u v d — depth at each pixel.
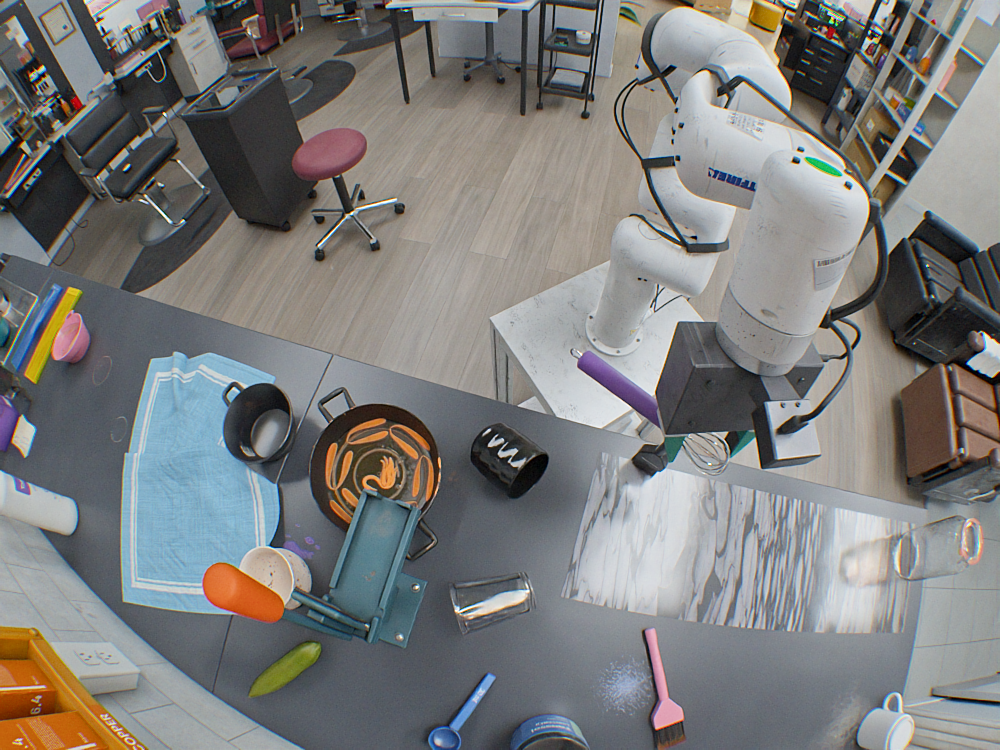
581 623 0.530
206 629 0.503
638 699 0.476
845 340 0.225
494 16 1.858
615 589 0.548
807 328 0.237
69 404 0.667
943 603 1.146
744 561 0.553
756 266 0.234
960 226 2.163
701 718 0.452
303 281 1.928
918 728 0.700
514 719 0.470
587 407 0.854
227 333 0.732
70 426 0.644
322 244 1.910
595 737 0.453
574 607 0.540
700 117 0.245
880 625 0.472
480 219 2.066
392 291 1.886
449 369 1.722
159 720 0.303
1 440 0.587
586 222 2.057
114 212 2.368
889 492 1.434
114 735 0.146
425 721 0.467
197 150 2.589
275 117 1.603
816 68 2.715
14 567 0.341
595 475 0.619
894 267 1.670
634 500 0.602
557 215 2.076
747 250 0.240
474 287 1.887
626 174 2.232
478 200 2.126
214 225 2.141
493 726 0.465
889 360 1.731
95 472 0.603
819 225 0.185
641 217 0.649
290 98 2.753
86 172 1.486
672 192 0.585
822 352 1.749
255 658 0.492
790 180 0.186
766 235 0.217
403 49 3.095
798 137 0.226
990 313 1.135
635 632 0.521
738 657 0.490
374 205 1.990
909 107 1.544
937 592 1.180
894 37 1.467
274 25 2.084
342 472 0.607
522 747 0.383
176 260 2.040
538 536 0.585
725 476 0.613
